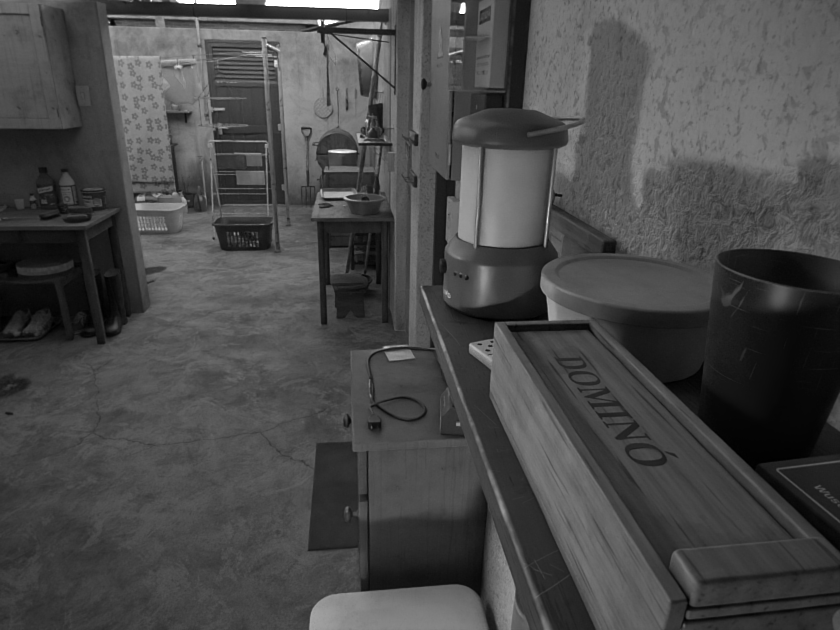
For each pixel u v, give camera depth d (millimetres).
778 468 239
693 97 478
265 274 4954
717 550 168
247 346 3595
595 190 674
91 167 3680
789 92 373
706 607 162
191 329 3818
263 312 4134
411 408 1269
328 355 3505
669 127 515
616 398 271
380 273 4759
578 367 300
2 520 2123
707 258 465
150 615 1764
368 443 1142
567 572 234
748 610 163
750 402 281
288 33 7045
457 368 402
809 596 166
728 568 162
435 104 1252
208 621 1751
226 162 5983
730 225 435
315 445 2628
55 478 2358
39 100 3246
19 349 3469
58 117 3283
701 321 359
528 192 454
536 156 445
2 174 3628
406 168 3507
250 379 3196
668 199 520
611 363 306
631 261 462
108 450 2548
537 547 246
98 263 3905
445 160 1139
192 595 1839
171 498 2266
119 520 2144
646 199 558
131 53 6910
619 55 606
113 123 3603
